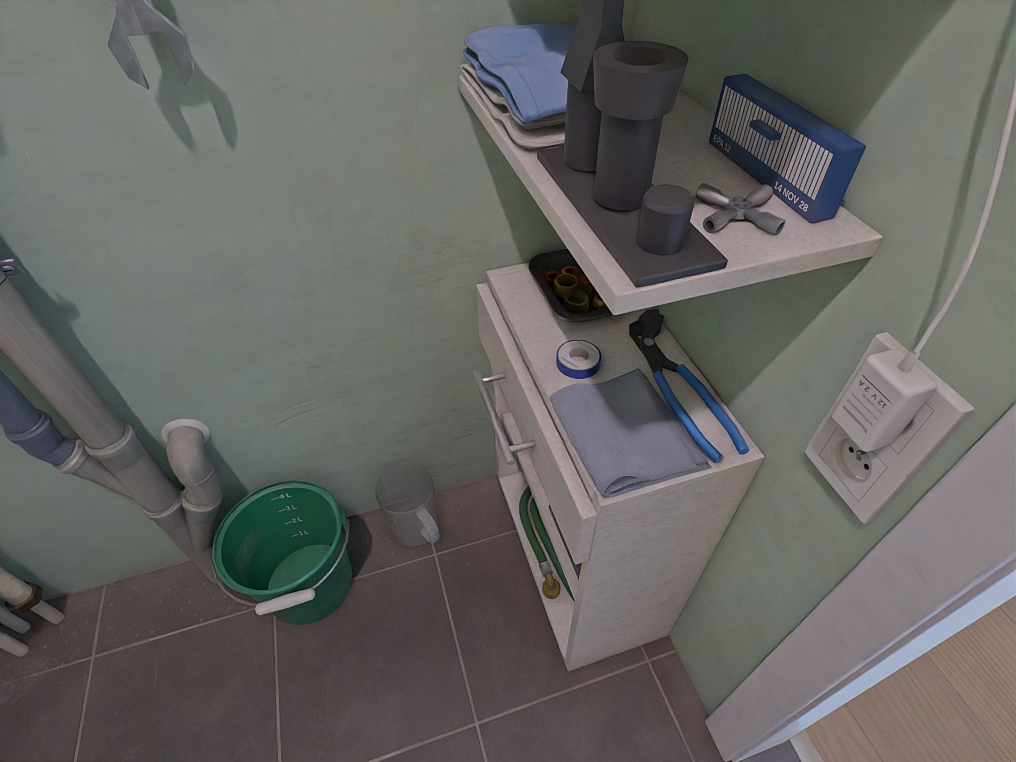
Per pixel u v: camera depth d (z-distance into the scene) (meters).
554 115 0.510
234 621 1.065
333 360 0.901
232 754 0.921
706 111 0.577
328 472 1.091
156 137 0.610
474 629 1.050
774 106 0.442
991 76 0.332
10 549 0.973
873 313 0.450
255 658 1.020
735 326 0.628
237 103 0.611
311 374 0.907
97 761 0.917
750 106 0.464
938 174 0.375
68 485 0.913
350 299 0.830
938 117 0.367
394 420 1.045
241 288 0.765
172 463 0.870
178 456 0.866
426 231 0.790
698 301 0.687
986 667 0.994
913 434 0.429
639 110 0.372
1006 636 1.029
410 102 0.665
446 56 0.642
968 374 0.387
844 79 0.426
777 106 0.441
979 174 0.351
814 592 0.604
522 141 0.517
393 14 0.598
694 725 0.940
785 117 0.432
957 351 0.391
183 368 0.825
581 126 0.450
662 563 0.762
